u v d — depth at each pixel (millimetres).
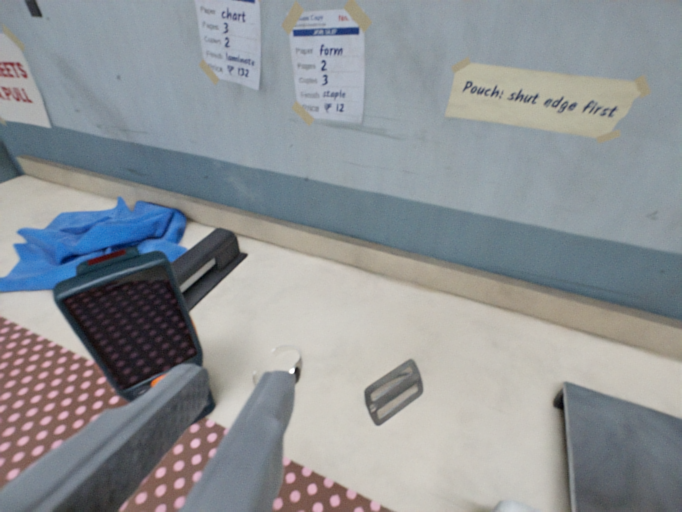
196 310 459
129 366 261
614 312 407
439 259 485
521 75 331
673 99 298
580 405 325
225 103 483
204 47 448
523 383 378
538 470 311
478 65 340
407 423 343
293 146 478
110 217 584
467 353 408
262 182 536
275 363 396
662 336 399
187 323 272
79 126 638
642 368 393
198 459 315
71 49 541
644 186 341
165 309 254
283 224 549
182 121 532
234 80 456
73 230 577
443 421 345
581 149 345
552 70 320
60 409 351
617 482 275
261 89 449
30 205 671
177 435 113
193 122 525
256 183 542
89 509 75
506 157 377
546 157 361
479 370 390
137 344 255
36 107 653
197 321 444
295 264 535
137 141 598
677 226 349
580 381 380
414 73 367
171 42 464
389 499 293
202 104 500
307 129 454
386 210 475
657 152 323
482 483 302
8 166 795
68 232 578
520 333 432
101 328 233
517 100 343
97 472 78
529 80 330
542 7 299
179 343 278
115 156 644
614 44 294
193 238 587
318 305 467
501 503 204
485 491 297
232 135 509
